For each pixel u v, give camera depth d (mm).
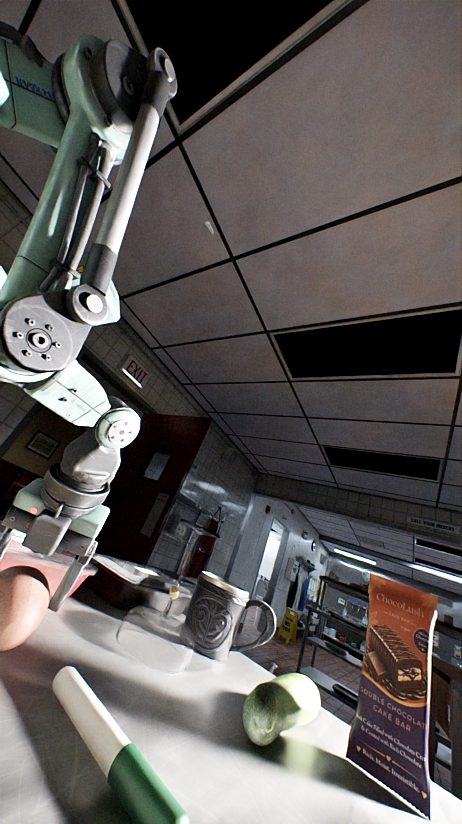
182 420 2723
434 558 6168
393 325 1734
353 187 1240
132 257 2048
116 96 192
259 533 5343
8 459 5816
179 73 1152
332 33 928
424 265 1391
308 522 7725
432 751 1065
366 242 1402
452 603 7658
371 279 1543
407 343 1802
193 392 3494
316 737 328
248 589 5097
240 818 179
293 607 6997
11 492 5882
